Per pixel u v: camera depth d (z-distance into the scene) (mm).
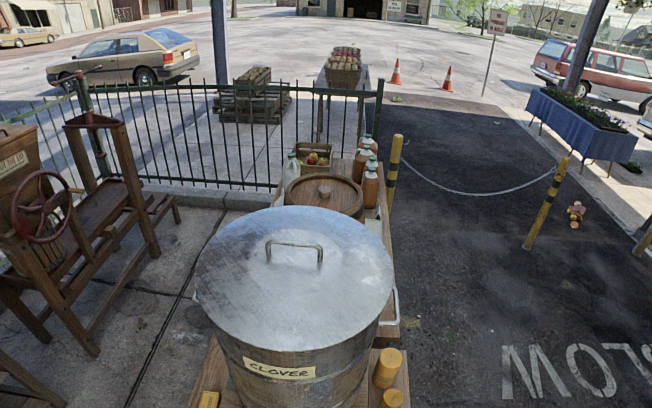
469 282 2502
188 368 1808
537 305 2289
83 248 1697
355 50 5177
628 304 2259
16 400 1383
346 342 476
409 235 2972
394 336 1229
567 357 1891
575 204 3512
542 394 1690
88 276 1725
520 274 2575
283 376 492
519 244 2907
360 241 617
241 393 634
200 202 3154
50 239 1372
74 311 2031
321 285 517
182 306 2193
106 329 1951
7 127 1280
